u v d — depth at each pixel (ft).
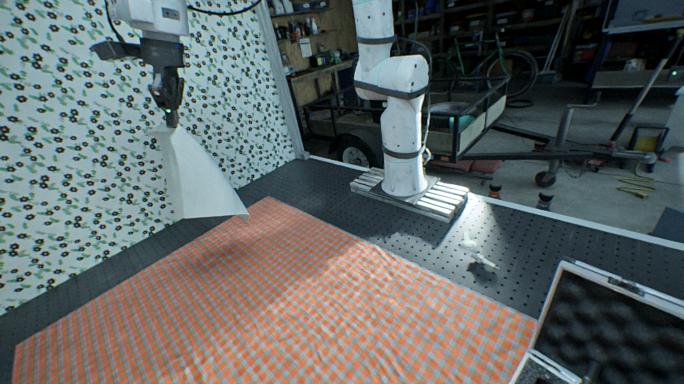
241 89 3.853
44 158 2.613
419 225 2.728
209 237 3.185
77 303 2.614
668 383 1.050
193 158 2.030
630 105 10.603
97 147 2.875
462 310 1.881
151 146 3.226
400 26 22.133
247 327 2.060
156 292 2.552
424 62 2.408
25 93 2.433
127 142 3.050
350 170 4.069
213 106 3.631
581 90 13.075
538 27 16.430
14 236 2.590
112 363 1.996
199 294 2.436
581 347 1.266
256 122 4.143
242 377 1.750
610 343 1.157
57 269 2.872
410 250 2.455
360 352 1.756
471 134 6.839
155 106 3.161
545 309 1.315
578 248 2.159
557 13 14.515
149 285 2.652
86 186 2.884
